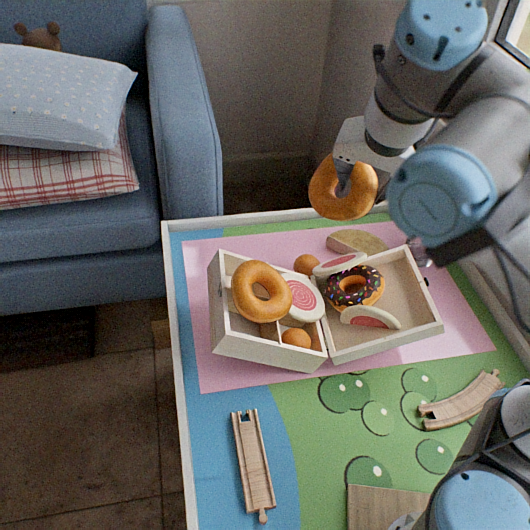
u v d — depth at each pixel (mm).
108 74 1122
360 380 818
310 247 1033
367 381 817
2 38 1405
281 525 657
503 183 300
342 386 808
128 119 1388
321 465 716
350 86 1606
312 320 814
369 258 893
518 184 301
